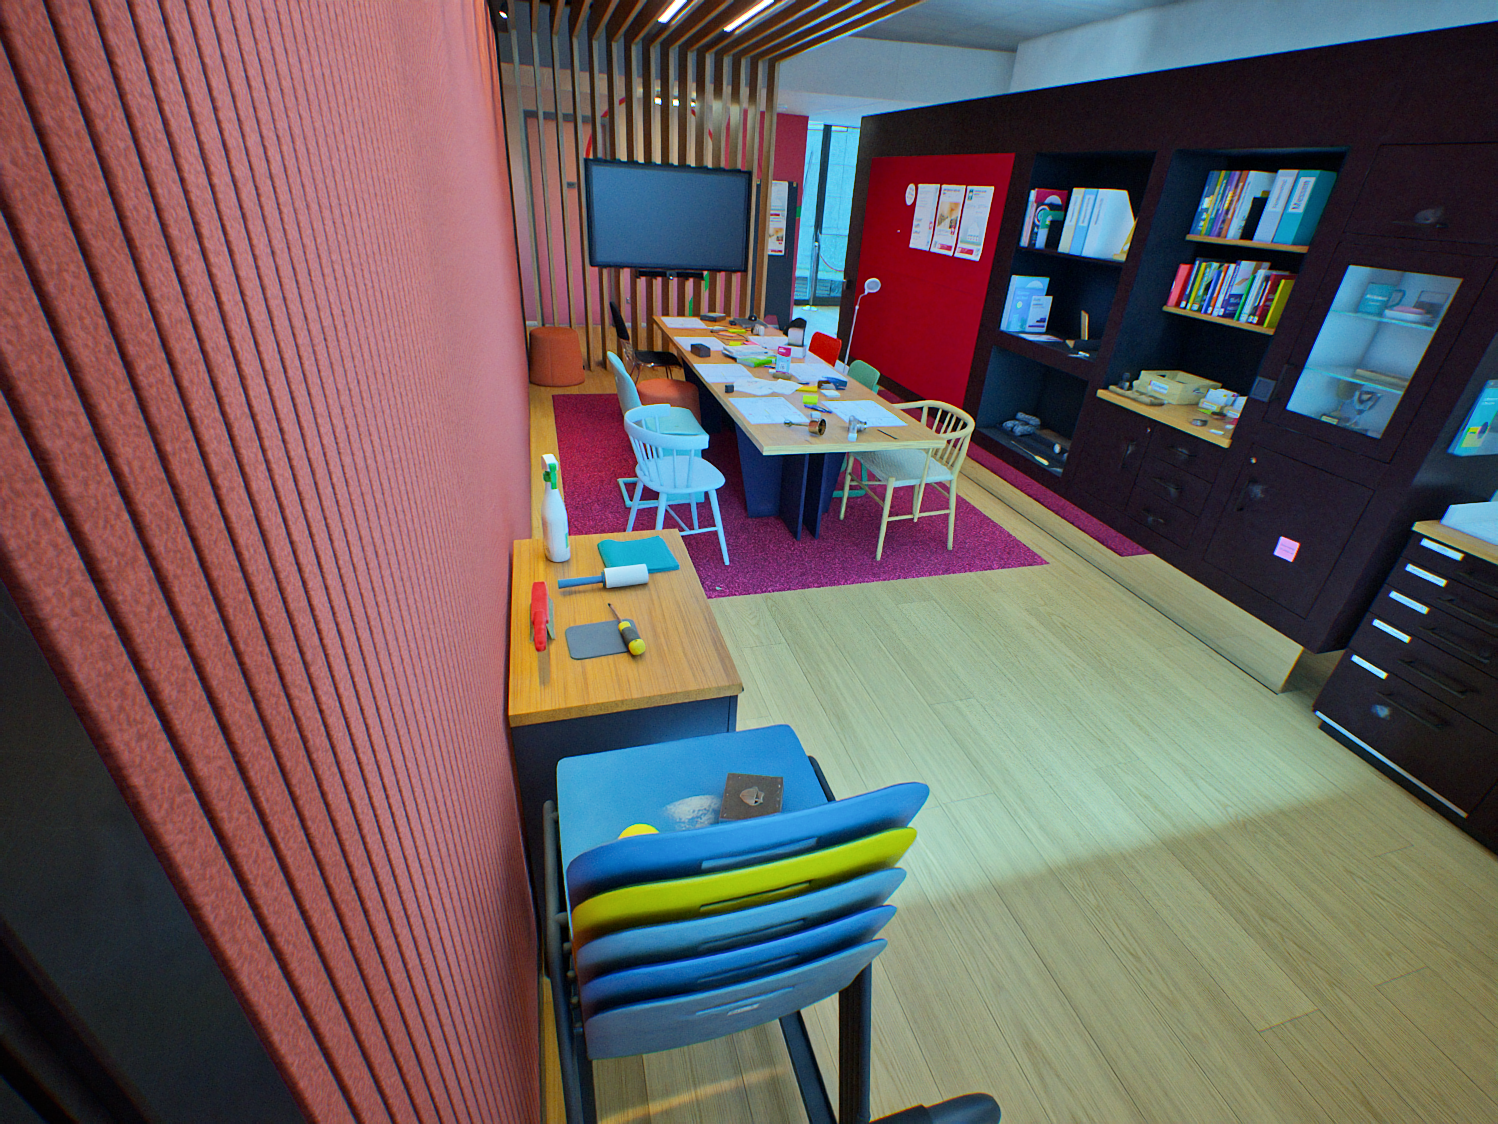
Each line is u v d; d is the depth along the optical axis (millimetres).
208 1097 226
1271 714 2761
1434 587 2249
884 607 3286
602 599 1603
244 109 327
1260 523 2783
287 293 364
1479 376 2108
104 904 186
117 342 218
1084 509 3710
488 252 2021
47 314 188
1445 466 2282
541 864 1463
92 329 202
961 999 1694
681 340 4773
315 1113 307
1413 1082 1588
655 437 3041
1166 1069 1582
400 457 605
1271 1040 1653
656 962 764
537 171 7921
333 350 436
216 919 240
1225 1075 1578
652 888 642
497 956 911
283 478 337
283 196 370
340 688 392
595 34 5354
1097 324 4045
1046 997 1711
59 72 196
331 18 499
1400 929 1940
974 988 1720
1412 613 2315
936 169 4757
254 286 322
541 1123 1273
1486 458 2328
